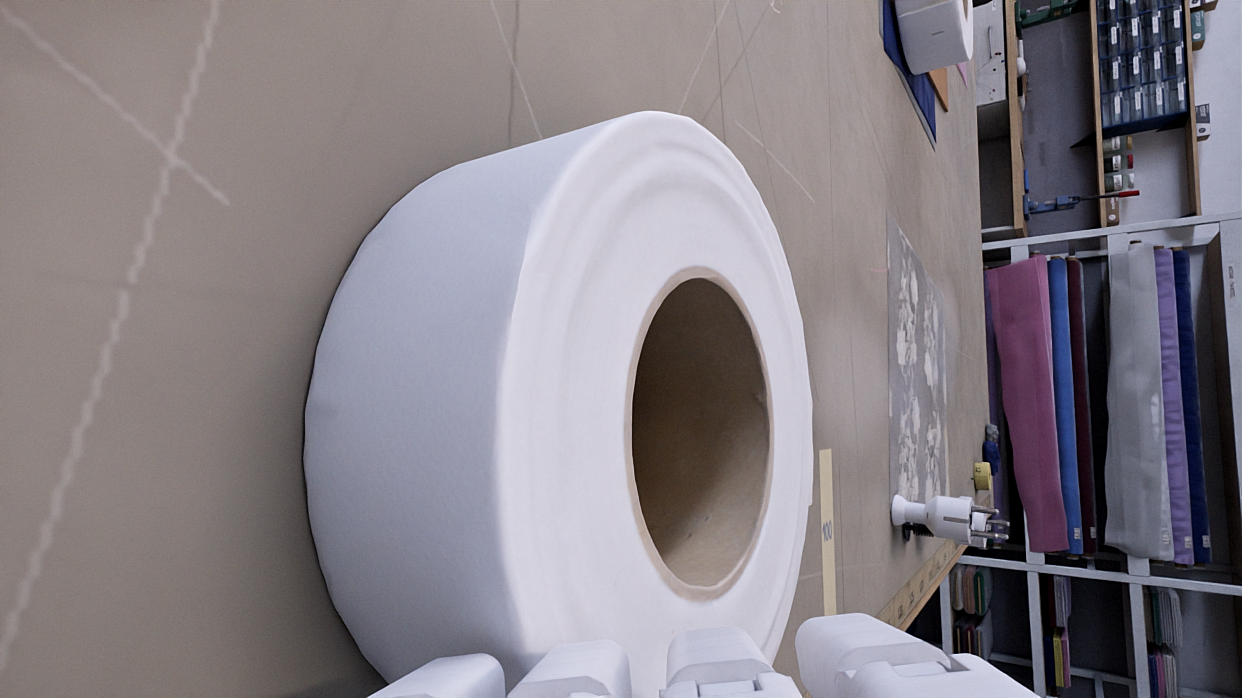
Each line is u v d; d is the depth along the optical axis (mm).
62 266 104
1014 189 3335
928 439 726
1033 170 3774
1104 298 3561
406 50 161
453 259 123
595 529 125
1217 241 3106
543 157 134
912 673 71
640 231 145
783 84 388
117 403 109
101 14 110
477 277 117
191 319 119
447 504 111
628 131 141
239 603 123
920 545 668
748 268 194
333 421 129
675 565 184
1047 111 3756
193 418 118
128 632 109
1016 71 3404
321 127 141
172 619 114
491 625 111
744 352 200
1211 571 3271
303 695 133
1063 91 3721
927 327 759
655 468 220
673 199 158
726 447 209
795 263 392
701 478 209
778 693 65
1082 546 3191
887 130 626
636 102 249
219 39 125
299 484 134
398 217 146
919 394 703
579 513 122
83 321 106
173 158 118
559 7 212
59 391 103
